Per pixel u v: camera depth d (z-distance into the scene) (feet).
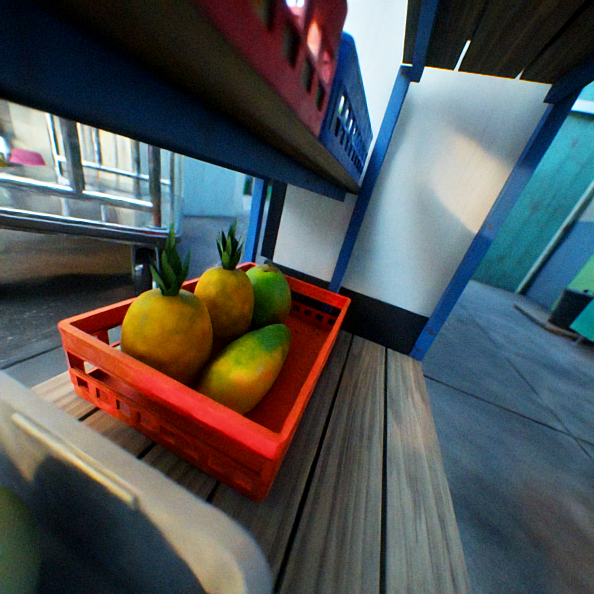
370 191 1.864
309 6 0.505
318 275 2.455
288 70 0.516
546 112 1.448
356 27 1.711
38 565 0.509
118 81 0.309
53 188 1.945
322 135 0.884
